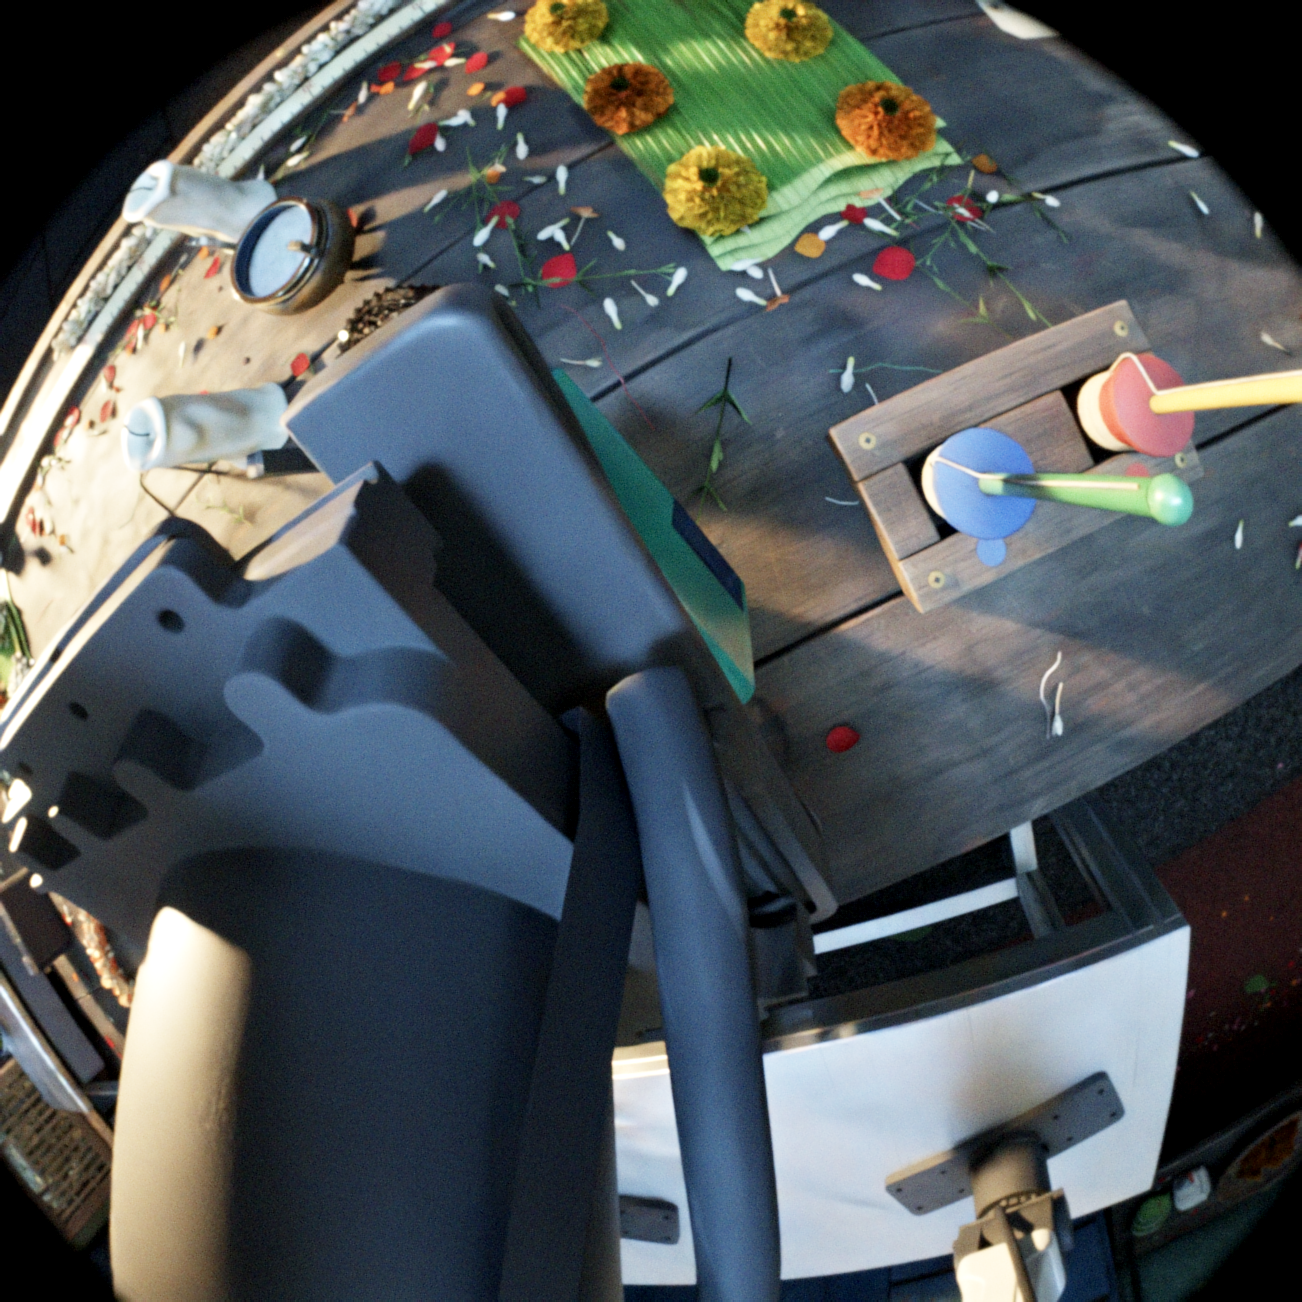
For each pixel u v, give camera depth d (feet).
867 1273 4.033
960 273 0.975
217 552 0.189
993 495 0.759
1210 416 0.926
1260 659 1.034
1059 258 0.913
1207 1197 3.235
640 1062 1.612
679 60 0.906
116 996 2.264
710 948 0.174
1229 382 0.469
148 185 0.822
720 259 1.052
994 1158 1.356
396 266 1.158
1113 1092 1.302
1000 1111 1.414
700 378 1.136
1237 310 0.826
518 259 1.117
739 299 1.076
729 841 0.187
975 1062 1.380
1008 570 0.940
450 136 1.042
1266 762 3.138
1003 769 1.232
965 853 3.750
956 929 3.903
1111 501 0.386
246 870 0.183
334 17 0.870
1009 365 0.843
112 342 1.332
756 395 1.127
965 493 0.768
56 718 0.167
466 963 0.188
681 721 0.194
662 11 0.856
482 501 0.197
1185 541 1.018
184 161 1.064
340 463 0.182
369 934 0.178
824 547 1.186
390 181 1.094
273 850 0.187
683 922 0.177
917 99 0.771
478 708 0.168
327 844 0.187
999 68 0.777
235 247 0.989
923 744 1.252
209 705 0.168
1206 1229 3.282
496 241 1.112
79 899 0.225
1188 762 3.284
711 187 0.899
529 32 0.845
